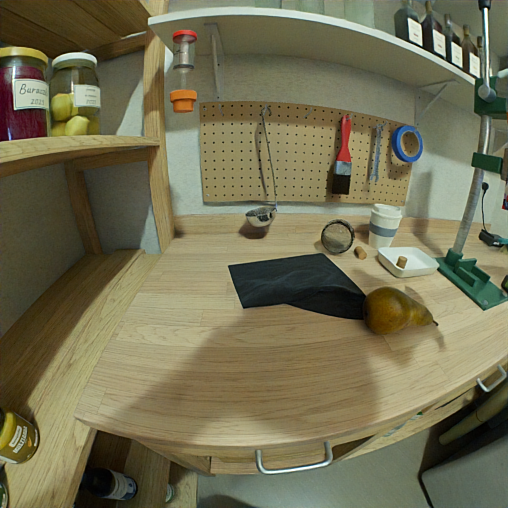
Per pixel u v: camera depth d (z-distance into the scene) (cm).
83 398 16.5
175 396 19.8
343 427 16.6
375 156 52.1
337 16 37.0
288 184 58.4
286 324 31.3
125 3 20.3
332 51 37.5
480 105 26.5
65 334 29.4
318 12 36.6
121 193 56.8
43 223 40.4
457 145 54.8
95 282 45.8
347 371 23.1
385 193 61.0
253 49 39.9
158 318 31.1
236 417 18.2
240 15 25.0
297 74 45.9
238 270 44.9
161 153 48.8
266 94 48.2
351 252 53.4
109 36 29.8
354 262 48.6
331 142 53.5
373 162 56.4
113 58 38.0
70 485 8.8
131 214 60.1
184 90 24.9
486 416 37.8
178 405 18.8
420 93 46.6
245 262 48.2
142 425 15.8
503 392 35.1
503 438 21.0
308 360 25.2
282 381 22.4
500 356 18.7
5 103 9.6
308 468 17.6
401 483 43.3
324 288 36.0
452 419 62.3
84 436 14.9
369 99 49.1
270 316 32.9
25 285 33.2
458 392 23.6
